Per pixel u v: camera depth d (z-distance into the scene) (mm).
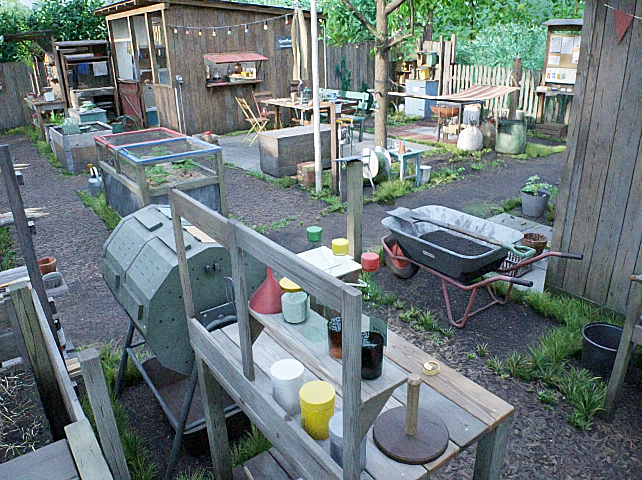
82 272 4223
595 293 3216
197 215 1369
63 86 9778
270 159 6865
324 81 11128
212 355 1571
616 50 2746
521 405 2589
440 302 3627
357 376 914
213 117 9814
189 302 1651
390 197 5929
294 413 1378
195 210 1372
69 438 1127
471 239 3633
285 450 1270
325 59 10971
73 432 1145
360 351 897
